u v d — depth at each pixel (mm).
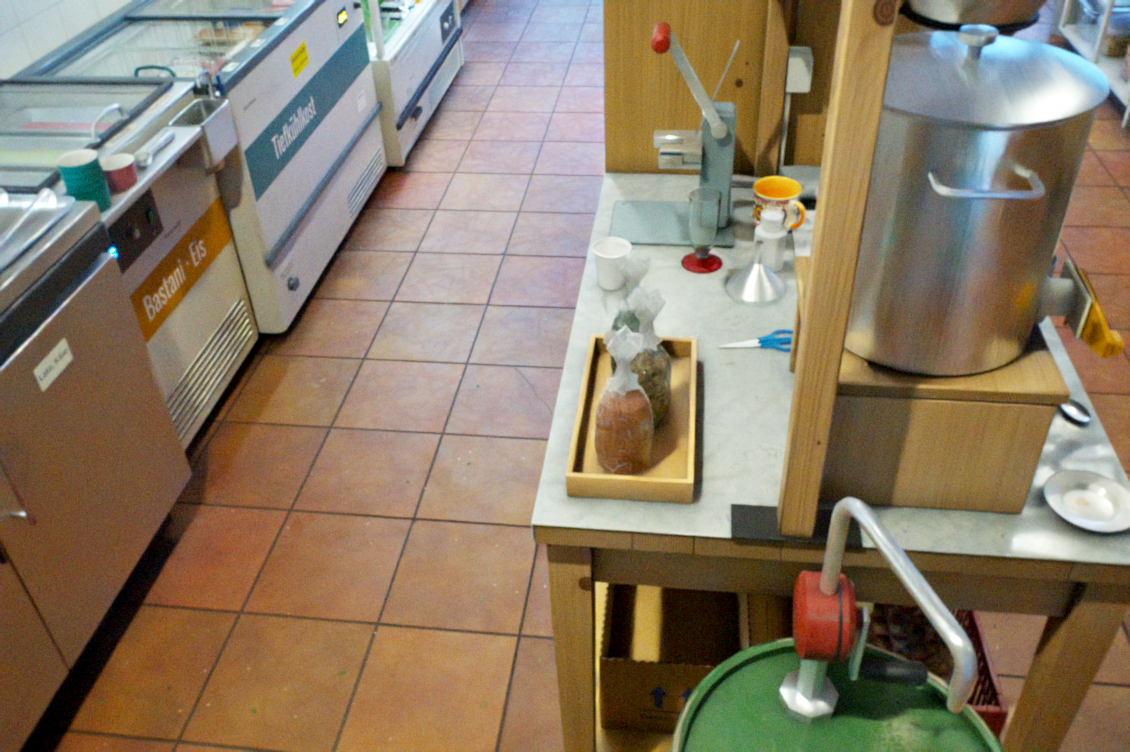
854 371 1188
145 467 2239
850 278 1012
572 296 3317
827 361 1076
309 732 2016
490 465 2651
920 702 1216
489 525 2470
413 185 4054
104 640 2228
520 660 2138
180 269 2586
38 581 1880
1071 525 1240
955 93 1015
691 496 1287
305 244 3250
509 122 4547
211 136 2525
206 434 2805
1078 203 3698
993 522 1249
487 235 3684
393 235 3714
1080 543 1215
